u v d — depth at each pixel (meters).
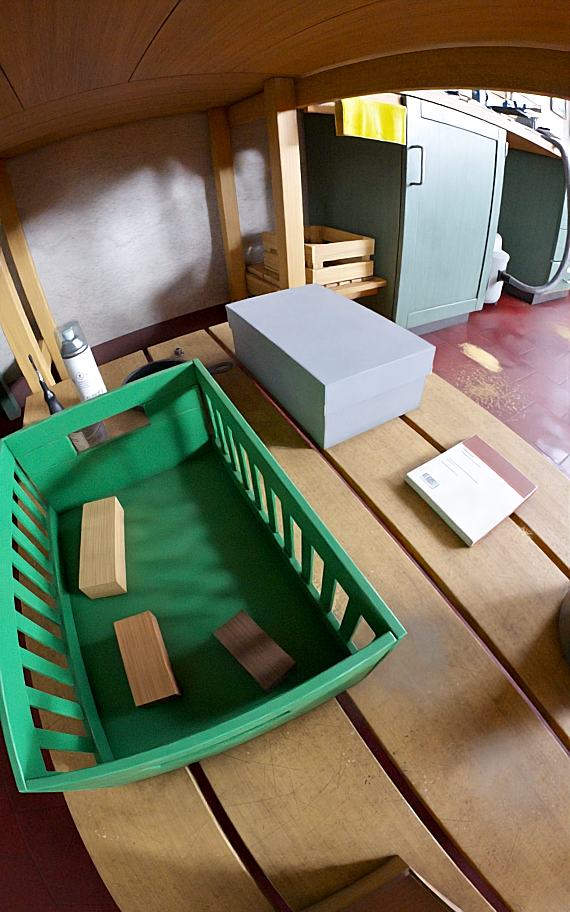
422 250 0.918
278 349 0.497
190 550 0.400
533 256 1.346
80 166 0.735
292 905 0.132
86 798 0.204
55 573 0.354
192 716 0.270
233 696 0.284
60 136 0.603
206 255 1.122
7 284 0.528
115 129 0.703
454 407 0.549
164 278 1.108
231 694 0.285
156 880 0.148
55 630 0.333
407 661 0.295
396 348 0.473
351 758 0.237
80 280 0.970
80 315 1.043
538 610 0.304
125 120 0.665
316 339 0.501
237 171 0.961
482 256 1.042
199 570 0.381
